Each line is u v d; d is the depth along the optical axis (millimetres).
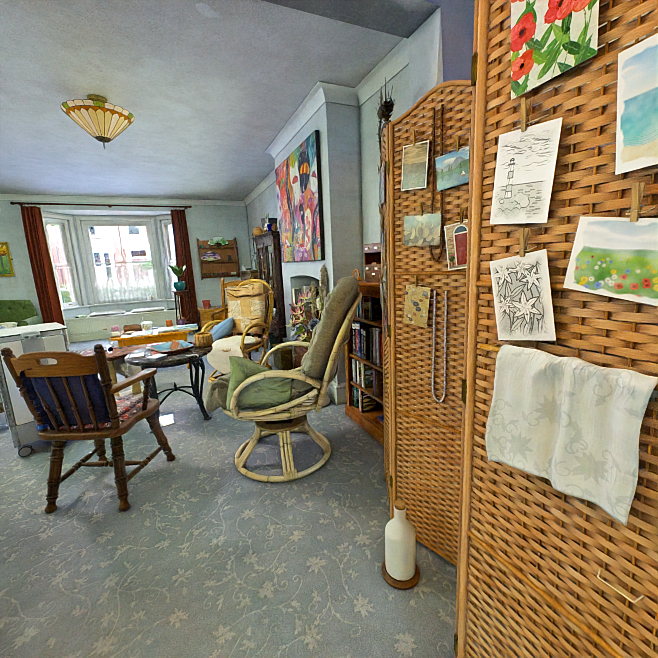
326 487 1959
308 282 4097
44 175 4604
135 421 1946
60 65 2191
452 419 1260
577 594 588
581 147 502
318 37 2029
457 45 1456
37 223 5656
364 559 1476
